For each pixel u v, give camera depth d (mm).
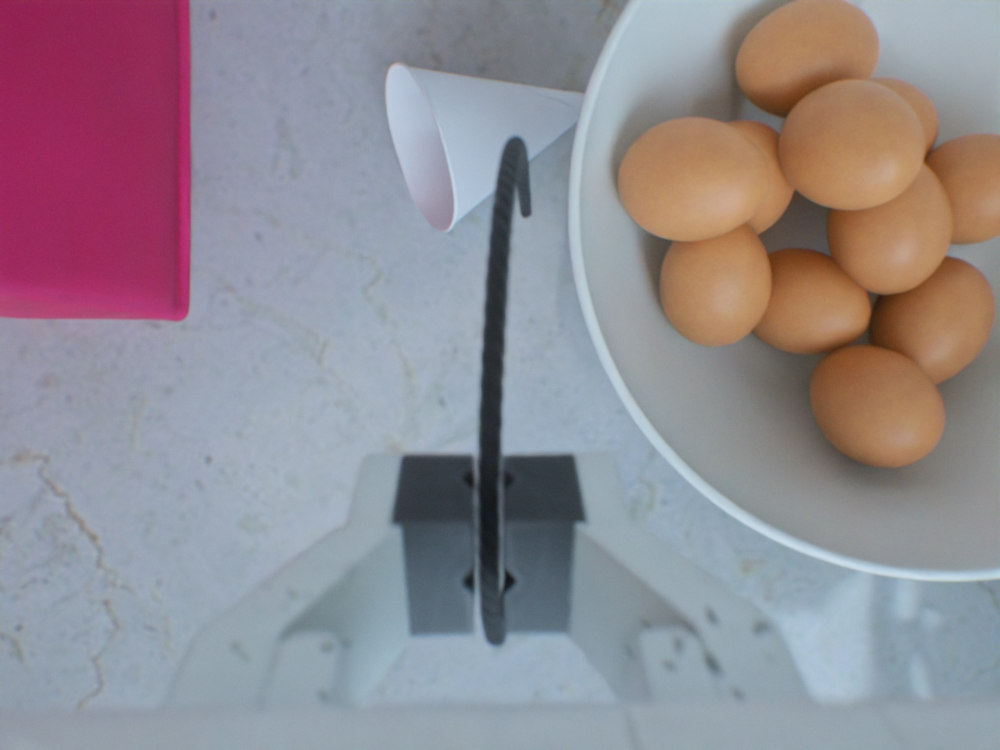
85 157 281
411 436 366
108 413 374
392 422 366
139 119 320
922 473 302
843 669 358
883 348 296
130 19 315
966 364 303
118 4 307
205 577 374
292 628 71
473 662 368
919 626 355
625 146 293
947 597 354
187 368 371
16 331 375
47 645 380
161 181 339
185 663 66
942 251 284
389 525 85
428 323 364
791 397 336
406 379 365
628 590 79
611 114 273
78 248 282
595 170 272
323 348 367
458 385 364
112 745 51
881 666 357
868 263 288
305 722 53
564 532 86
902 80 306
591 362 360
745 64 287
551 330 360
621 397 253
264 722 53
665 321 322
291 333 368
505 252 97
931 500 289
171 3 351
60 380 375
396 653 91
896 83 302
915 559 256
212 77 366
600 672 88
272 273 367
